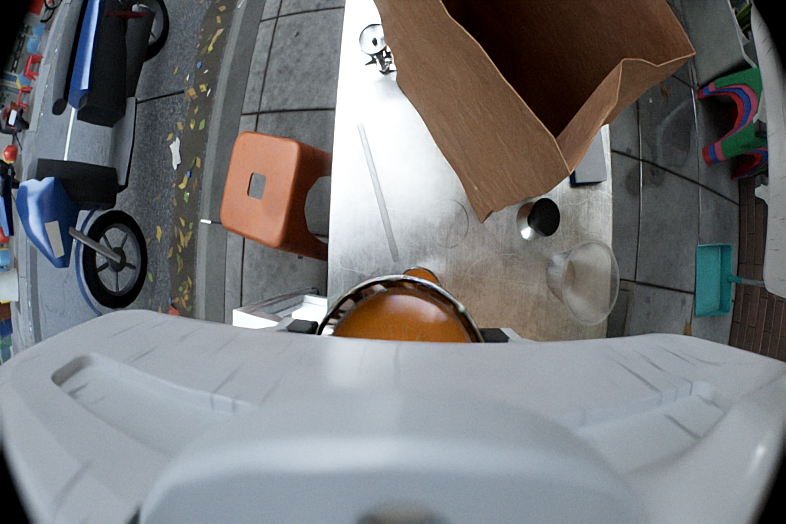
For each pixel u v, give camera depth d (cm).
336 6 106.7
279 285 114.3
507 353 6.8
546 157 14.6
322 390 5.0
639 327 91.8
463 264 49.0
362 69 50.5
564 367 5.9
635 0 13.7
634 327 92.3
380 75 50.0
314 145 109.9
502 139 19.2
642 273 91.1
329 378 5.5
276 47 111.5
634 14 14.9
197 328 7.0
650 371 5.1
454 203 48.9
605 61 21.4
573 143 18.3
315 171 85.1
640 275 91.3
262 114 113.3
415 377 5.7
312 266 111.7
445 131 35.6
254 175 114.7
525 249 47.2
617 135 90.9
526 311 47.5
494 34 39.1
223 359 5.6
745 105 50.1
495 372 5.9
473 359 6.5
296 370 5.6
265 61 112.7
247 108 114.8
